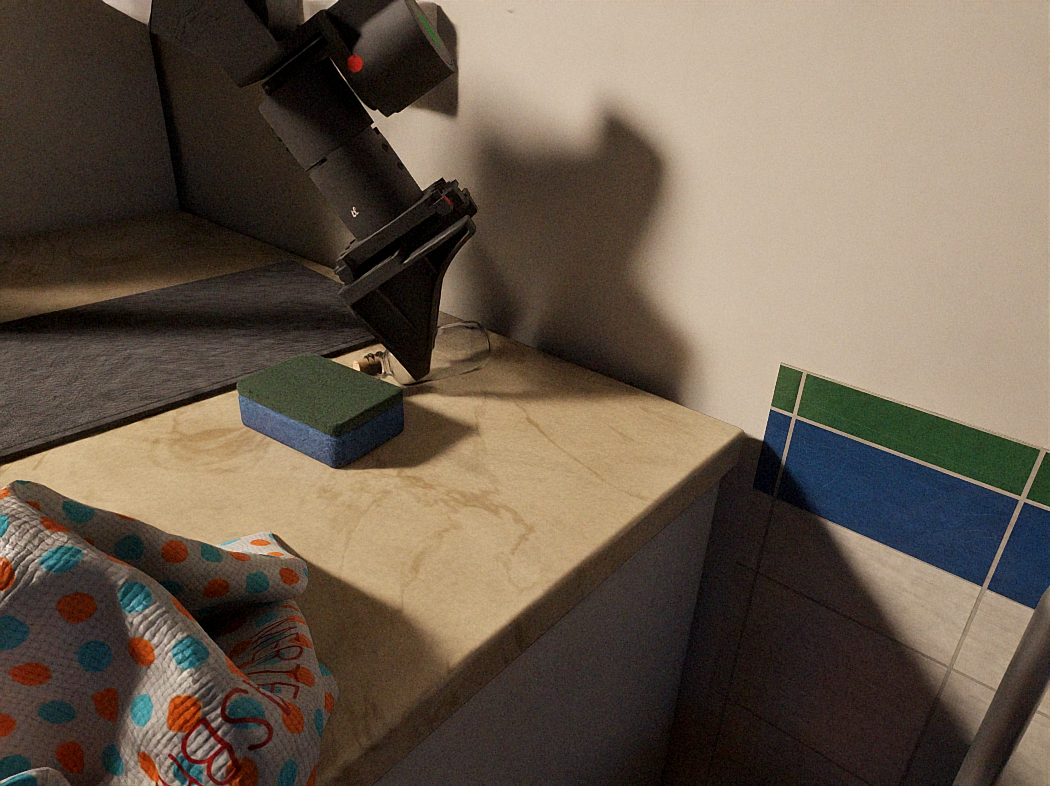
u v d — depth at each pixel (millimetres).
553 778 516
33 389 539
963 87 409
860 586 546
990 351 443
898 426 490
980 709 520
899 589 528
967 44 401
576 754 534
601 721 552
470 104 628
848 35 435
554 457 501
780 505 566
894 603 534
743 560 605
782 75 465
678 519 534
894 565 524
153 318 655
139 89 886
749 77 477
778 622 603
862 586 545
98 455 479
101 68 850
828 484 535
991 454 460
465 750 403
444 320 692
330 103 486
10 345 598
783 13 453
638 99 531
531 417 545
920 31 412
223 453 487
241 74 462
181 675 227
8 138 805
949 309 449
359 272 533
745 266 521
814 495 545
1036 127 394
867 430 504
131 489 450
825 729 610
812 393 520
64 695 238
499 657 372
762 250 510
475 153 642
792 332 516
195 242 852
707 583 639
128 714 234
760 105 479
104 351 596
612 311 606
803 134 468
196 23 449
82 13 819
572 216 600
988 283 432
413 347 544
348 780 307
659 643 594
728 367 556
